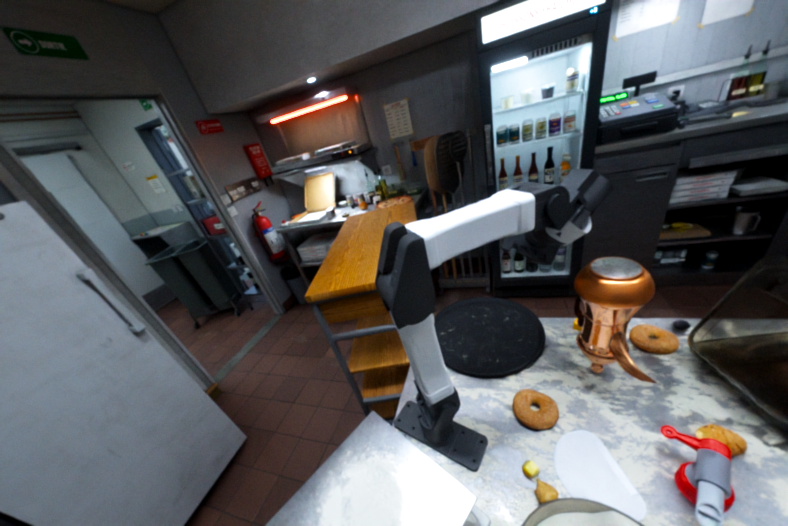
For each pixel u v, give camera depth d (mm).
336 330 2476
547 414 541
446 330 851
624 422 522
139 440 1169
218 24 1877
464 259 2857
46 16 1459
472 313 890
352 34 1699
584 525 385
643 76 1619
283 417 1801
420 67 2073
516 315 835
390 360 1369
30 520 896
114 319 1113
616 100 1645
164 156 3369
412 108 2237
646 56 1720
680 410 517
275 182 2926
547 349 705
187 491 1333
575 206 428
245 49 1916
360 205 2302
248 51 1917
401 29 1620
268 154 2831
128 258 3575
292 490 1403
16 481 874
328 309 1166
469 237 375
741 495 405
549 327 765
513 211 379
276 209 2921
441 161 1951
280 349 2430
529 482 478
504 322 821
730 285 1867
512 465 506
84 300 1036
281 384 2062
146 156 3301
